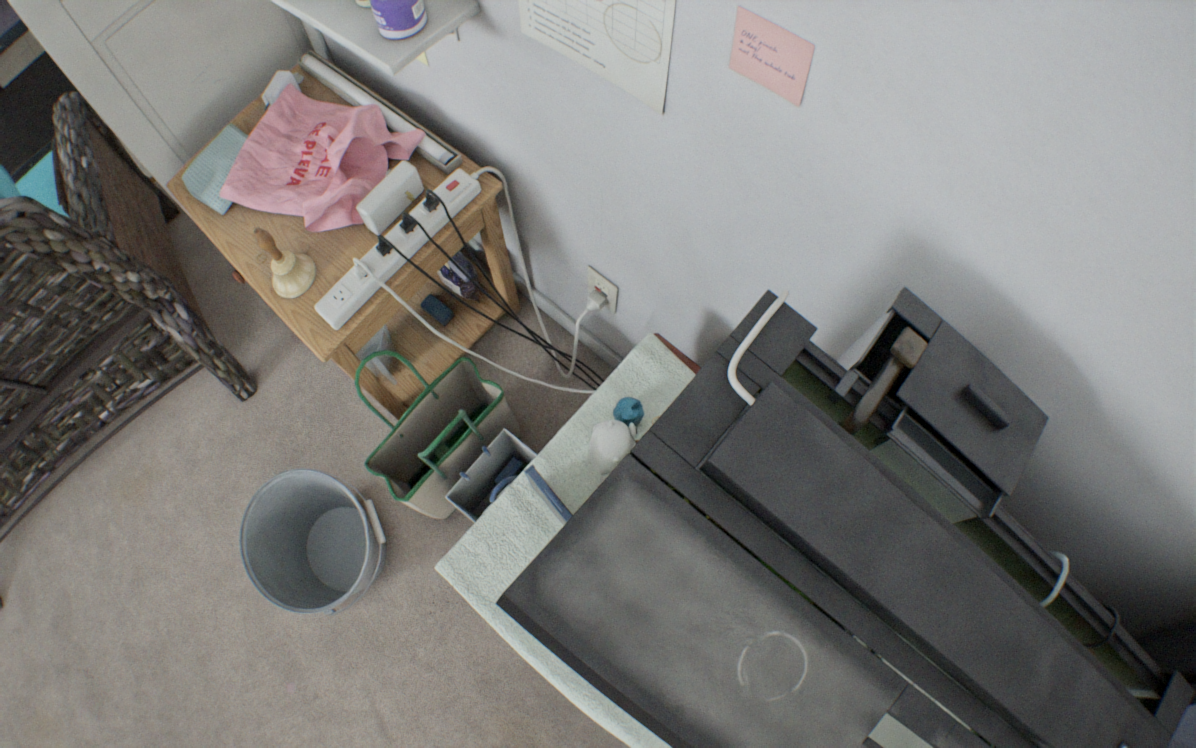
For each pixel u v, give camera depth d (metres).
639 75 0.672
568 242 1.200
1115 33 0.271
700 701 0.417
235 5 1.033
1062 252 0.438
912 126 0.471
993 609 0.410
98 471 1.483
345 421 1.539
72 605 1.363
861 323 0.744
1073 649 0.396
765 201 0.702
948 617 0.409
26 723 1.232
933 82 0.420
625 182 0.886
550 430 1.537
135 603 1.379
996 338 0.579
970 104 0.409
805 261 0.735
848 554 0.425
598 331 1.484
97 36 0.830
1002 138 0.409
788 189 0.656
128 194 1.325
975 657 0.399
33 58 2.038
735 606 0.438
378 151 1.091
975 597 0.413
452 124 1.132
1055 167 0.388
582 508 0.458
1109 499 0.588
